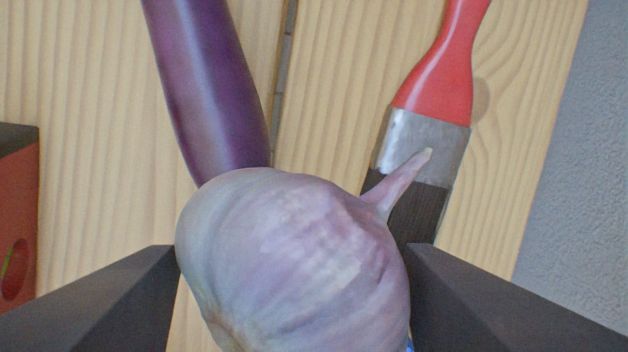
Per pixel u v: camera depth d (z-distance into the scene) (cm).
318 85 29.4
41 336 6.5
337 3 28.4
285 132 29.9
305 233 9.7
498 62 30.0
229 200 10.3
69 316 7.1
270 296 9.5
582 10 29.6
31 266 29.8
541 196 41.9
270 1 28.1
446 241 32.5
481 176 31.6
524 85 30.4
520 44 29.8
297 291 9.4
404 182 12.9
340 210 10.3
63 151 29.1
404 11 28.8
